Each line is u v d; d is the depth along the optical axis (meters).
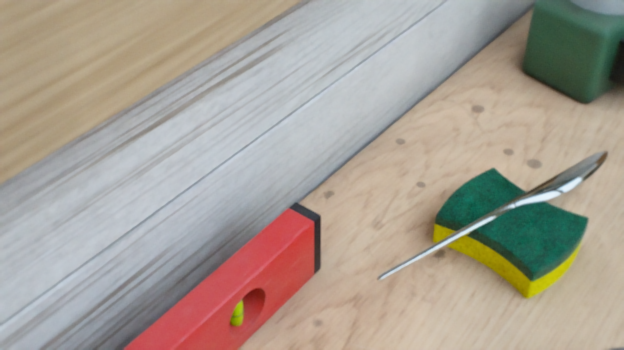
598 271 0.547
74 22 0.339
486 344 0.501
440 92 0.705
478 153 0.642
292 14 0.499
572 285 0.537
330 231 0.577
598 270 0.547
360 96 0.615
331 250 0.562
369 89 0.621
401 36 0.627
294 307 0.524
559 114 0.680
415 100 0.697
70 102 0.356
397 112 0.679
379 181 0.617
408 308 0.523
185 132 0.465
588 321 0.515
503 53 0.752
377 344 0.502
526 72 0.720
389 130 0.665
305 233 0.507
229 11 0.416
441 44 0.691
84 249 0.438
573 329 0.510
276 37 0.496
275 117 0.533
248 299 0.508
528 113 0.681
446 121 0.674
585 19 0.653
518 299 0.528
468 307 0.524
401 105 0.679
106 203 0.437
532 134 0.660
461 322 0.514
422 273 0.546
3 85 0.324
